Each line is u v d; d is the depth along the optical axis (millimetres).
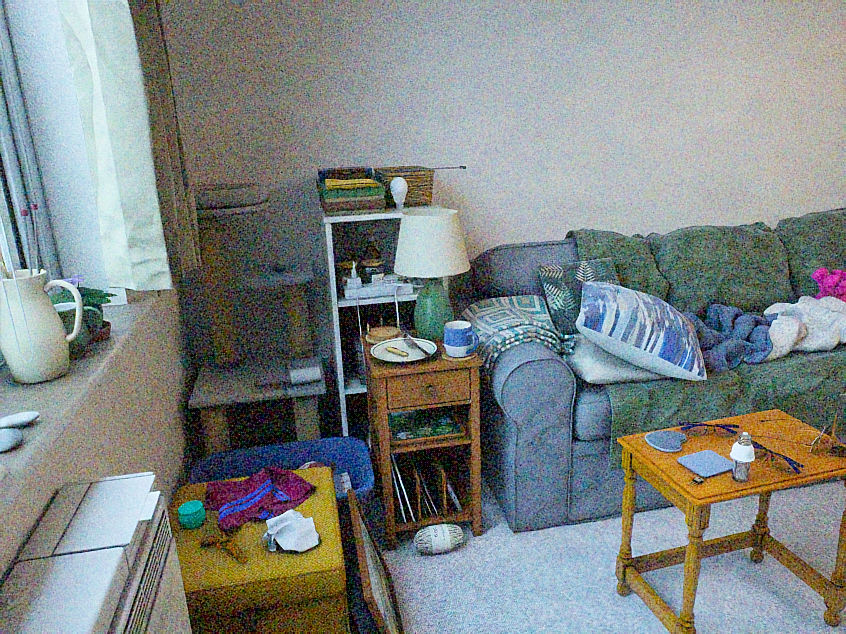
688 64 2584
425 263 1890
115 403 1461
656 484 1518
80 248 1581
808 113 2751
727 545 1804
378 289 2172
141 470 1618
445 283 2188
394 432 1976
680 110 2634
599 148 2612
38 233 1493
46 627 775
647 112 2608
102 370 1207
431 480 2202
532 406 1902
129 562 939
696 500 1360
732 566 1850
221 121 2304
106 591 837
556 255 2392
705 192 2763
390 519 1947
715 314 2380
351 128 2399
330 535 1418
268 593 1302
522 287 2343
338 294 2233
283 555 1357
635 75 2554
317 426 2225
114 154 1352
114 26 1286
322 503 1538
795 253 2562
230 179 2367
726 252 2476
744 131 2717
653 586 1785
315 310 2574
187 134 2295
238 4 2208
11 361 1115
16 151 1447
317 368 2184
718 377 2010
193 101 2268
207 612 1287
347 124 2392
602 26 2473
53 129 1495
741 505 2131
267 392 2130
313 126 2371
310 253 2504
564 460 1986
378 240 2508
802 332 2144
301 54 2293
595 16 2457
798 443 1562
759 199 2825
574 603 1735
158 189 1471
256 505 1519
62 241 1568
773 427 1645
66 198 1542
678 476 1443
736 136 2716
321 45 2297
